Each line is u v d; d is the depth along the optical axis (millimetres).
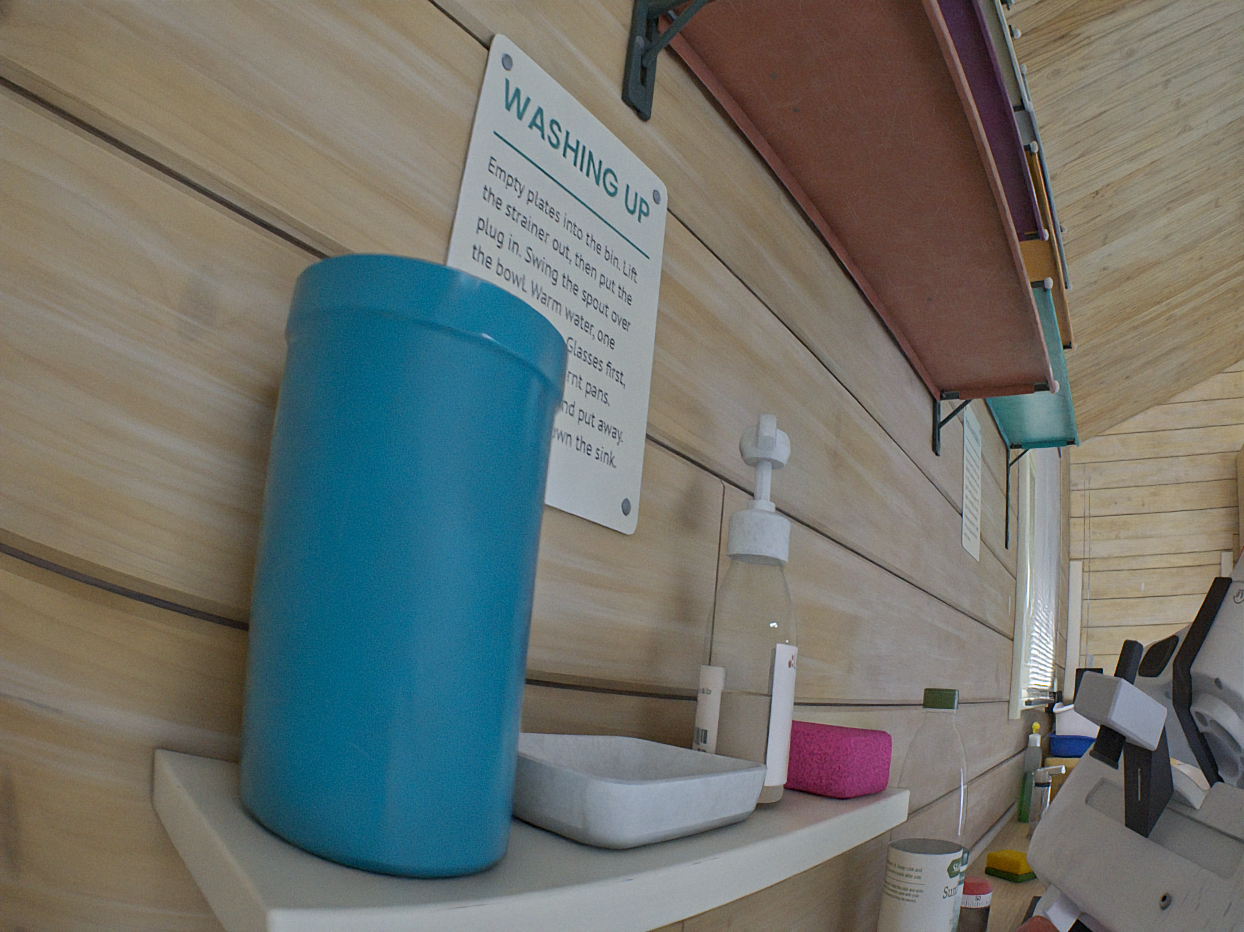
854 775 389
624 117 411
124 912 169
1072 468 3365
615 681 386
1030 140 1048
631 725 393
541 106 353
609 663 382
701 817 267
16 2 142
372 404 175
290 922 120
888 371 766
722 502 479
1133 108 1448
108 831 170
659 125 439
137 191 193
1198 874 197
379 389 175
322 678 162
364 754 161
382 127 279
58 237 168
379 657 165
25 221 157
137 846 178
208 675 211
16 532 155
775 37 435
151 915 177
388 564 169
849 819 348
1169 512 2945
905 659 792
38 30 152
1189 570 2810
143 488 196
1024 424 1319
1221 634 248
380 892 148
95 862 163
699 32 443
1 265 150
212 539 217
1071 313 2276
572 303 367
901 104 464
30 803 146
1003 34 799
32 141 156
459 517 180
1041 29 1282
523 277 340
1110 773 308
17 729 147
